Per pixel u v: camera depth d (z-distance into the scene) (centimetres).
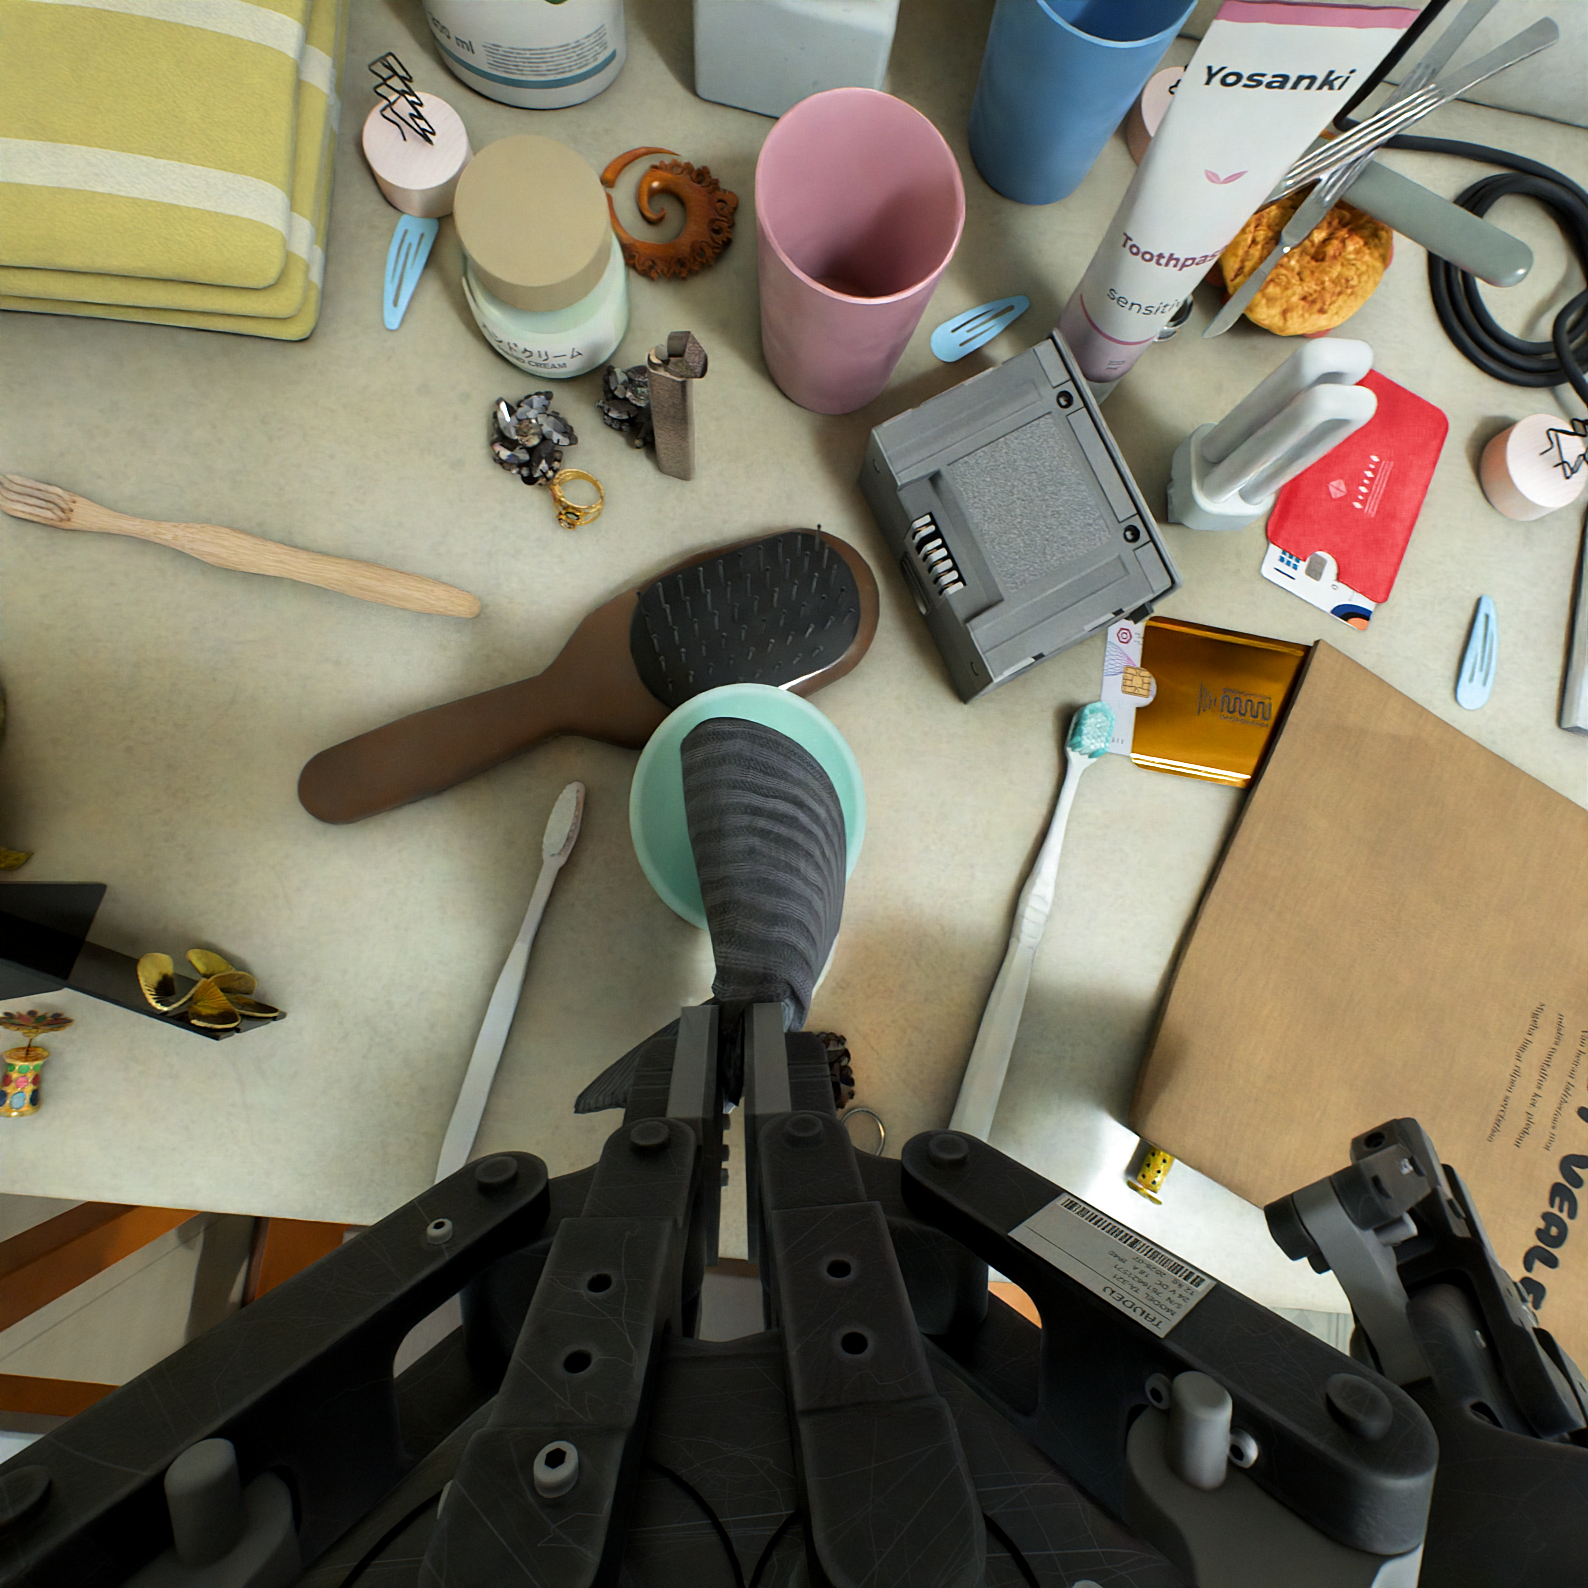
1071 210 41.0
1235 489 35.2
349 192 37.5
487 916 35.3
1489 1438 16.6
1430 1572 15.5
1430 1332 18.5
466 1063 34.7
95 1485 7.5
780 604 35.5
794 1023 17.4
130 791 34.3
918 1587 5.9
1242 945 38.0
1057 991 37.5
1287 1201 20.9
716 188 38.9
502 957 35.2
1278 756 38.5
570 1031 35.2
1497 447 41.1
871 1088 36.3
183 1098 33.5
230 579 35.5
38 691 34.3
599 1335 8.2
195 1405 8.2
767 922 16.8
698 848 18.9
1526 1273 38.0
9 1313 48.9
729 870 17.6
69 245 31.8
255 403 36.2
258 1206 33.5
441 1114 34.4
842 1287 8.8
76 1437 7.9
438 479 36.7
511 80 36.9
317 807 33.4
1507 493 40.9
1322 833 38.6
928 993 36.9
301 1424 8.7
